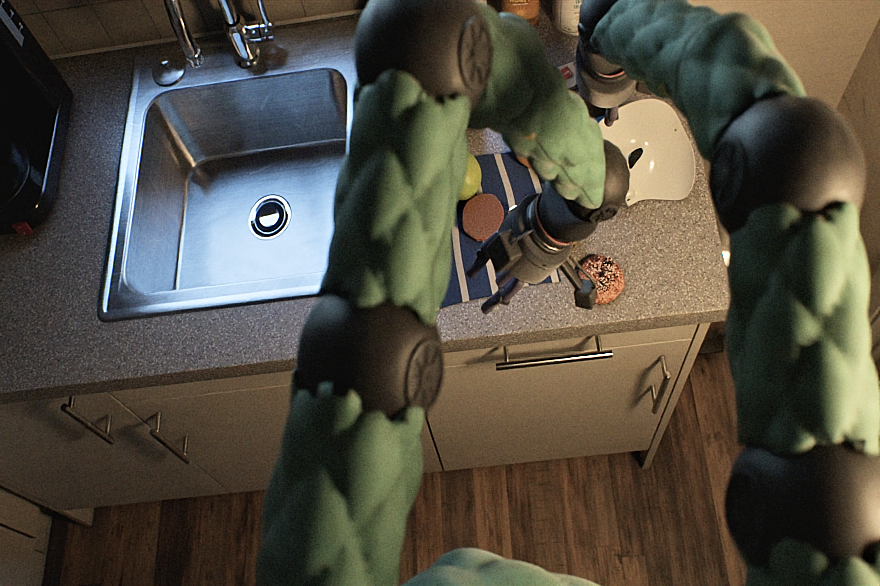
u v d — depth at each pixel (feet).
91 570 6.673
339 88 4.763
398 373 1.600
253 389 4.570
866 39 5.348
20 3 4.617
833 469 1.477
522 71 1.957
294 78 4.717
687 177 3.990
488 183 4.212
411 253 1.627
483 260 3.267
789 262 1.572
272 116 4.955
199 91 4.757
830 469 1.477
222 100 4.825
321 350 1.618
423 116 1.638
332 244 1.674
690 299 3.811
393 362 1.596
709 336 6.668
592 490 6.454
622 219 4.032
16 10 4.657
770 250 1.601
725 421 6.555
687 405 6.647
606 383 4.844
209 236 4.965
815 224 1.570
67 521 6.874
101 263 4.300
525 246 2.926
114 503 6.312
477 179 4.067
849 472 1.468
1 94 4.460
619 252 3.958
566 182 2.436
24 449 5.152
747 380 1.605
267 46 4.793
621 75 2.922
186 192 5.120
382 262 1.621
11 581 5.973
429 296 1.675
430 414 5.096
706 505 6.301
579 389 4.898
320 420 1.604
